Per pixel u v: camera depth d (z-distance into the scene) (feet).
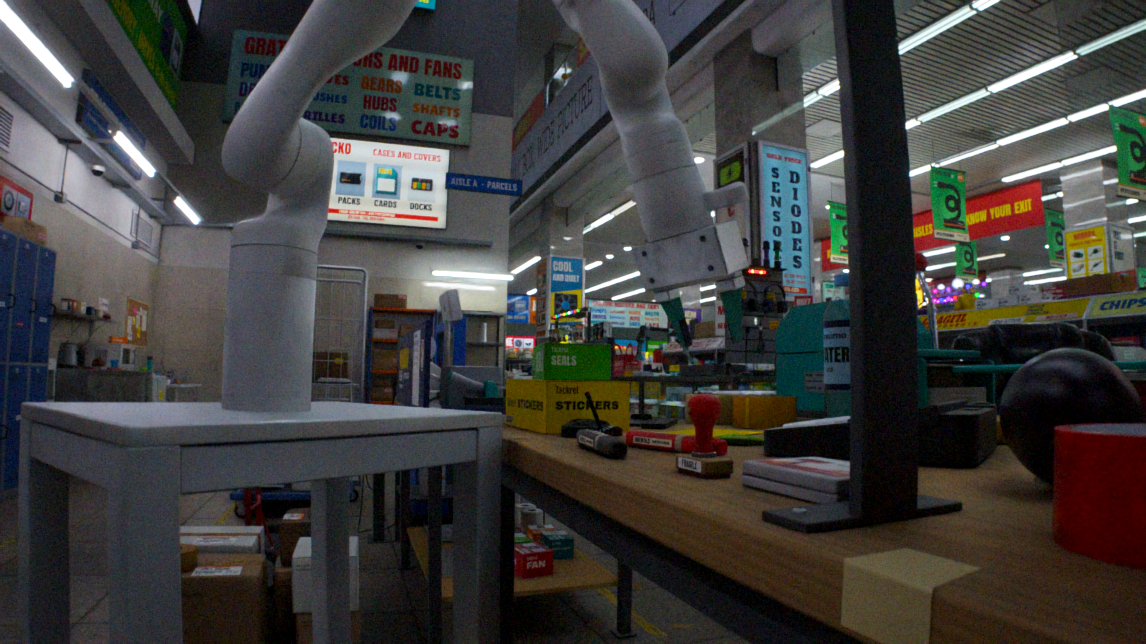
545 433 2.709
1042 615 0.560
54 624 1.862
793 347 3.690
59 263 17.486
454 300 9.254
